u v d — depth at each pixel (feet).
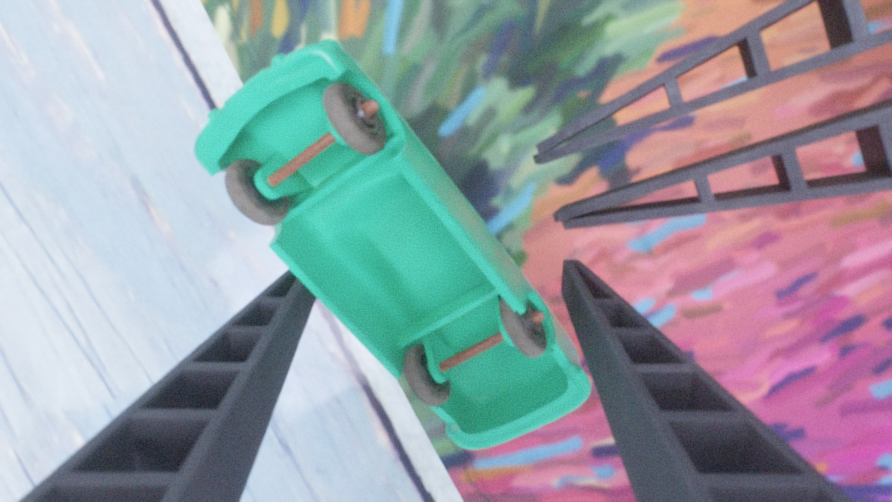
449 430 0.527
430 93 0.841
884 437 0.857
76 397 0.864
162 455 0.316
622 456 0.359
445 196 0.433
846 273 0.848
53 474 0.267
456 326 0.558
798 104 0.839
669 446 0.289
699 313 0.851
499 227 0.848
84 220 0.854
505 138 0.843
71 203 0.853
